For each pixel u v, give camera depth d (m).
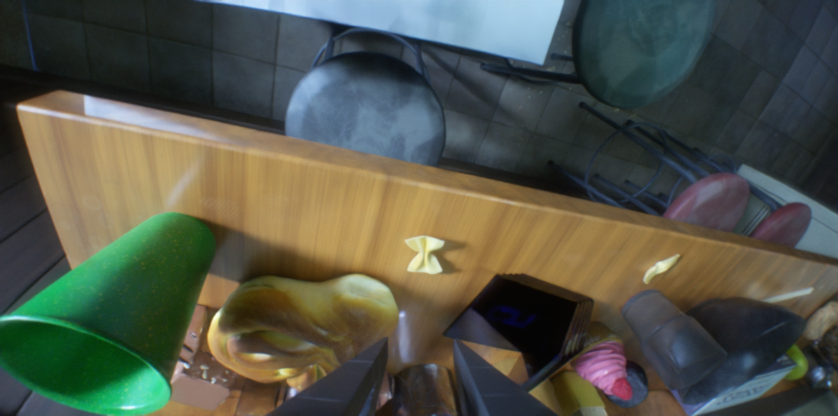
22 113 0.154
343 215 0.219
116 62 0.899
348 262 0.243
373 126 0.514
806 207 0.828
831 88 1.294
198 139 0.179
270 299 0.219
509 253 0.261
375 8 0.280
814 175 1.604
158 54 0.908
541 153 1.277
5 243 0.394
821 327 0.482
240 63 0.958
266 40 0.934
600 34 0.480
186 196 0.196
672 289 0.331
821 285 0.420
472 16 0.293
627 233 0.269
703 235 0.301
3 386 0.261
